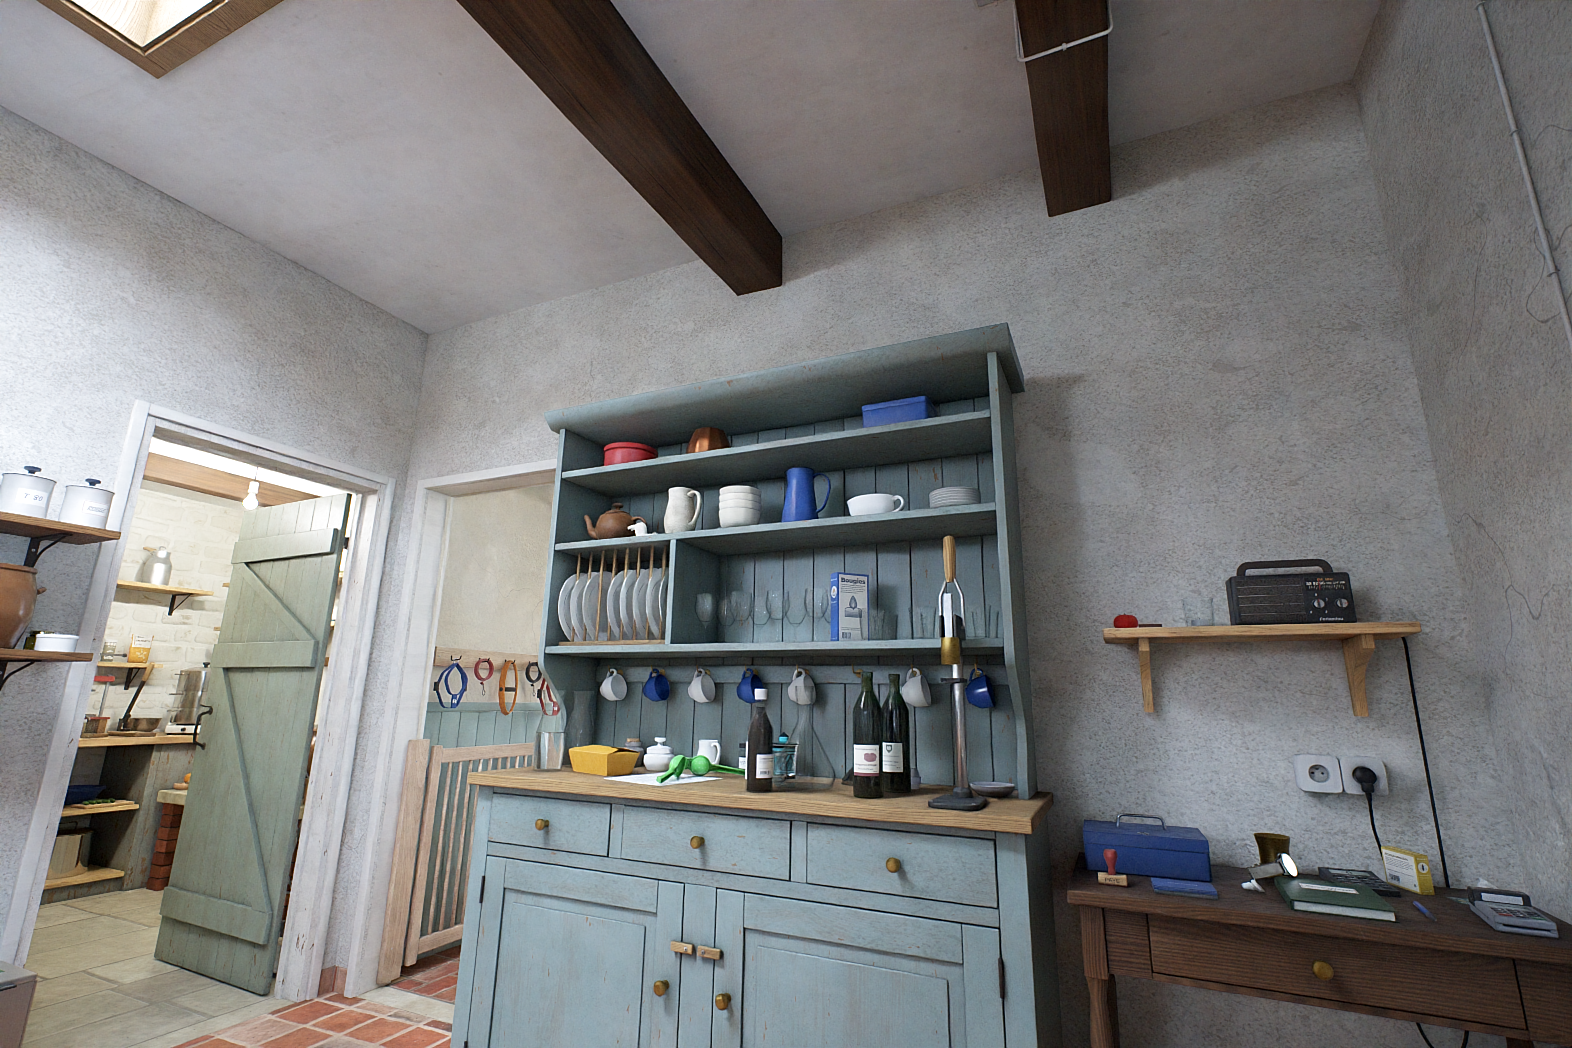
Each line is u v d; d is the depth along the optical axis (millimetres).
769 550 2381
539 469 2974
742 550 2389
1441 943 1210
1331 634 1597
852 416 2385
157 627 4873
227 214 2661
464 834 3456
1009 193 2370
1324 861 1653
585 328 3069
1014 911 1461
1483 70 1376
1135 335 2100
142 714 4754
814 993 1592
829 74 2020
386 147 2320
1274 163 2042
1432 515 1712
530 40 1696
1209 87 2041
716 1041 1656
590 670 2549
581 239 2770
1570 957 1144
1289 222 1991
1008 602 1766
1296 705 1740
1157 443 2007
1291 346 1922
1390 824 1621
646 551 2433
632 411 2403
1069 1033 1785
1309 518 1814
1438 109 1555
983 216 2393
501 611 3794
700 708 2382
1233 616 1735
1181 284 2075
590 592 2404
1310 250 1955
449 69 2026
